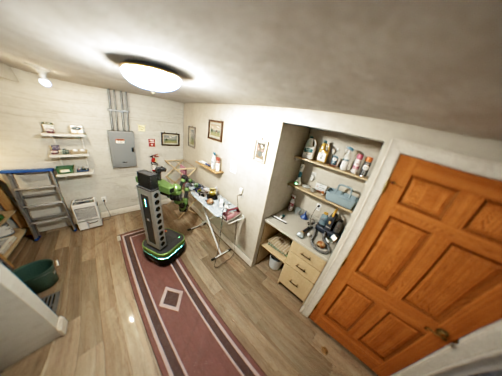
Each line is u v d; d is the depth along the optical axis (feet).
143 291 5.102
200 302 5.282
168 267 6.292
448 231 2.562
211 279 6.273
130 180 8.513
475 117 1.489
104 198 7.735
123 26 1.224
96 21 1.187
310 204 7.076
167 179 10.281
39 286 4.043
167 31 1.274
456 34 0.685
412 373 3.245
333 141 5.875
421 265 2.948
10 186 4.827
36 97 4.739
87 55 2.075
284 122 4.742
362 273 3.925
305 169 6.925
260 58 1.641
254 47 1.412
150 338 3.906
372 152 5.047
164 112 8.521
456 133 2.245
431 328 2.908
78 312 3.939
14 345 2.902
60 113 5.305
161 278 5.757
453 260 2.564
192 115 8.605
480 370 2.516
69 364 3.080
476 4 0.566
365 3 0.662
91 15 1.117
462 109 1.415
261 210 6.116
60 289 4.324
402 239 3.173
